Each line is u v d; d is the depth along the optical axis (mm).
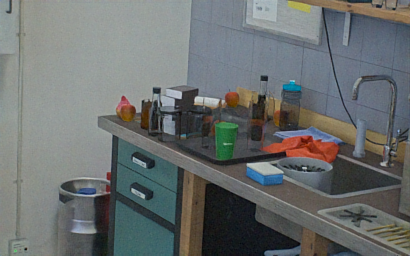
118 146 3520
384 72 3198
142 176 3393
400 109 3152
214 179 2923
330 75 3420
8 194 3816
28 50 3722
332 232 2494
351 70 3328
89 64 3893
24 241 3866
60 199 3858
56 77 3819
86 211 3737
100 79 3939
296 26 3527
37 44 3738
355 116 3331
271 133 3421
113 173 3569
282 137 3326
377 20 3204
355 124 3335
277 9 3610
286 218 2896
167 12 4053
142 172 3391
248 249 3404
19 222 3855
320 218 2539
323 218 2540
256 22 3723
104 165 4047
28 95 3766
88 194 3807
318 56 3465
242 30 3829
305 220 2581
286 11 3568
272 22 3642
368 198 2737
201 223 3161
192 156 3058
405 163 2551
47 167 3890
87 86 3911
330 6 3070
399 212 2630
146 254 3417
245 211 3354
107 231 3801
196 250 3175
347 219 2633
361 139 3162
